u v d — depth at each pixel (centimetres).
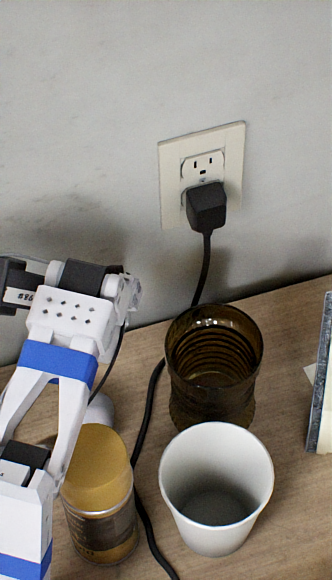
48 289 82.3
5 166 88.3
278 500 101.5
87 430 87.0
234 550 98.4
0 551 79.2
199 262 108.1
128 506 91.0
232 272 111.5
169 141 91.3
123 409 106.1
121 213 98.0
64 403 80.1
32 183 91.0
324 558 98.9
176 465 95.1
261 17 83.4
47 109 84.5
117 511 89.6
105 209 96.8
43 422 105.5
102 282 83.3
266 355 108.6
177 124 90.5
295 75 90.0
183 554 99.2
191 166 94.3
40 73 81.2
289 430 104.8
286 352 108.7
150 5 79.1
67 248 99.7
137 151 91.7
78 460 85.9
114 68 83.1
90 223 97.8
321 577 98.1
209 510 100.6
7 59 79.2
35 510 75.7
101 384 91.5
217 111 90.7
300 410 105.8
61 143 88.1
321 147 99.0
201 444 95.3
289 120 94.5
